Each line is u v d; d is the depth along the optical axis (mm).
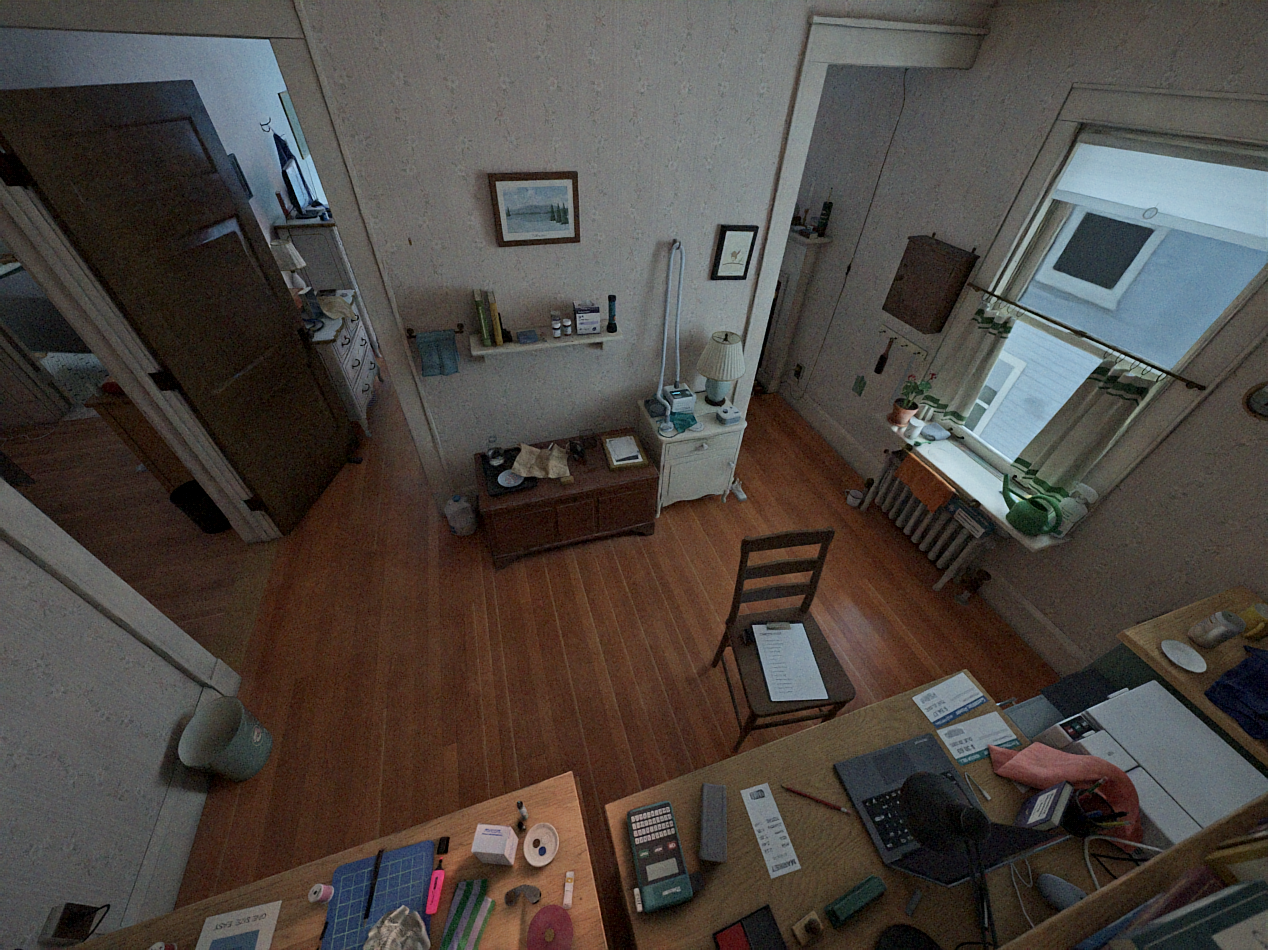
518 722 2028
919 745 1305
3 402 3263
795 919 1042
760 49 1871
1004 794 1235
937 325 2501
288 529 2722
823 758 1284
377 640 2283
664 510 2997
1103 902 600
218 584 2484
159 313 1947
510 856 1072
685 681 2185
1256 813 679
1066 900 1052
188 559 2596
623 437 2699
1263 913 520
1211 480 1665
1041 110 1938
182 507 2555
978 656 2328
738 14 1778
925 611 2509
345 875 1080
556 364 2493
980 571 2416
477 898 1057
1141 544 1888
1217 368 1588
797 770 1261
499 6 1567
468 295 2129
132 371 1955
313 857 1671
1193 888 561
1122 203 1763
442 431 2540
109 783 1448
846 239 3058
